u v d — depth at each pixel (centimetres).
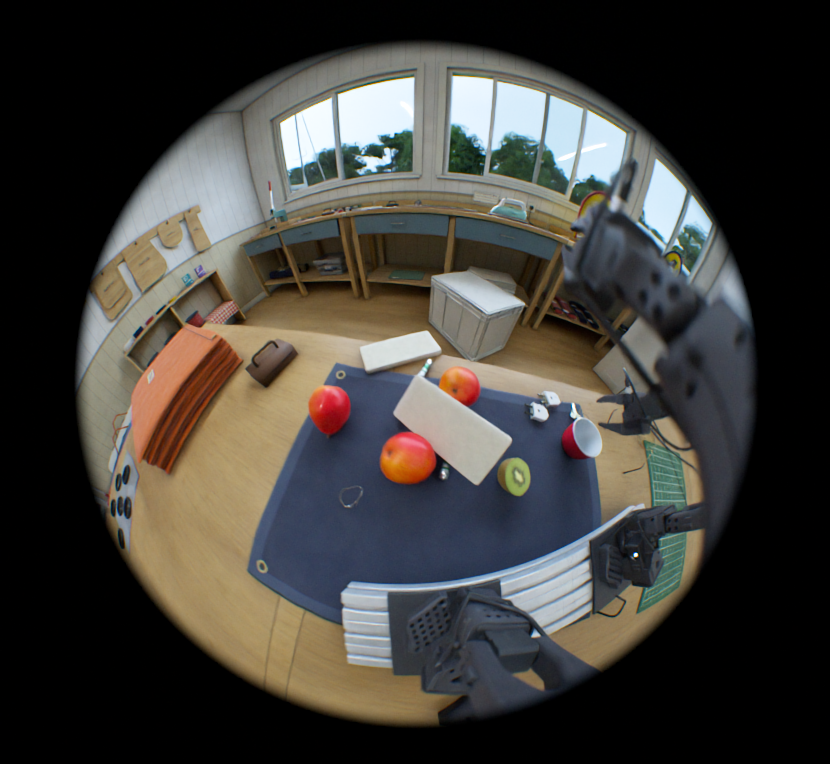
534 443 27.7
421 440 22.1
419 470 19.9
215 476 20.7
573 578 11.2
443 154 86.9
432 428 25.8
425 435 26.2
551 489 22.7
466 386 25.8
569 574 11.7
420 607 11.0
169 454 18.1
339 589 14.4
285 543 17.1
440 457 26.6
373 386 34.4
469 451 22.7
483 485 24.0
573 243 80.8
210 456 22.7
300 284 173.4
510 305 95.7
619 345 5.0
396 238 163.6
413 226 108.0
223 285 121.4
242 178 79.0
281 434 27.6
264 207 130.2
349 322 150.3
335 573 15.8
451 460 23.6
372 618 10.4
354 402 32.2
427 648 7.1
